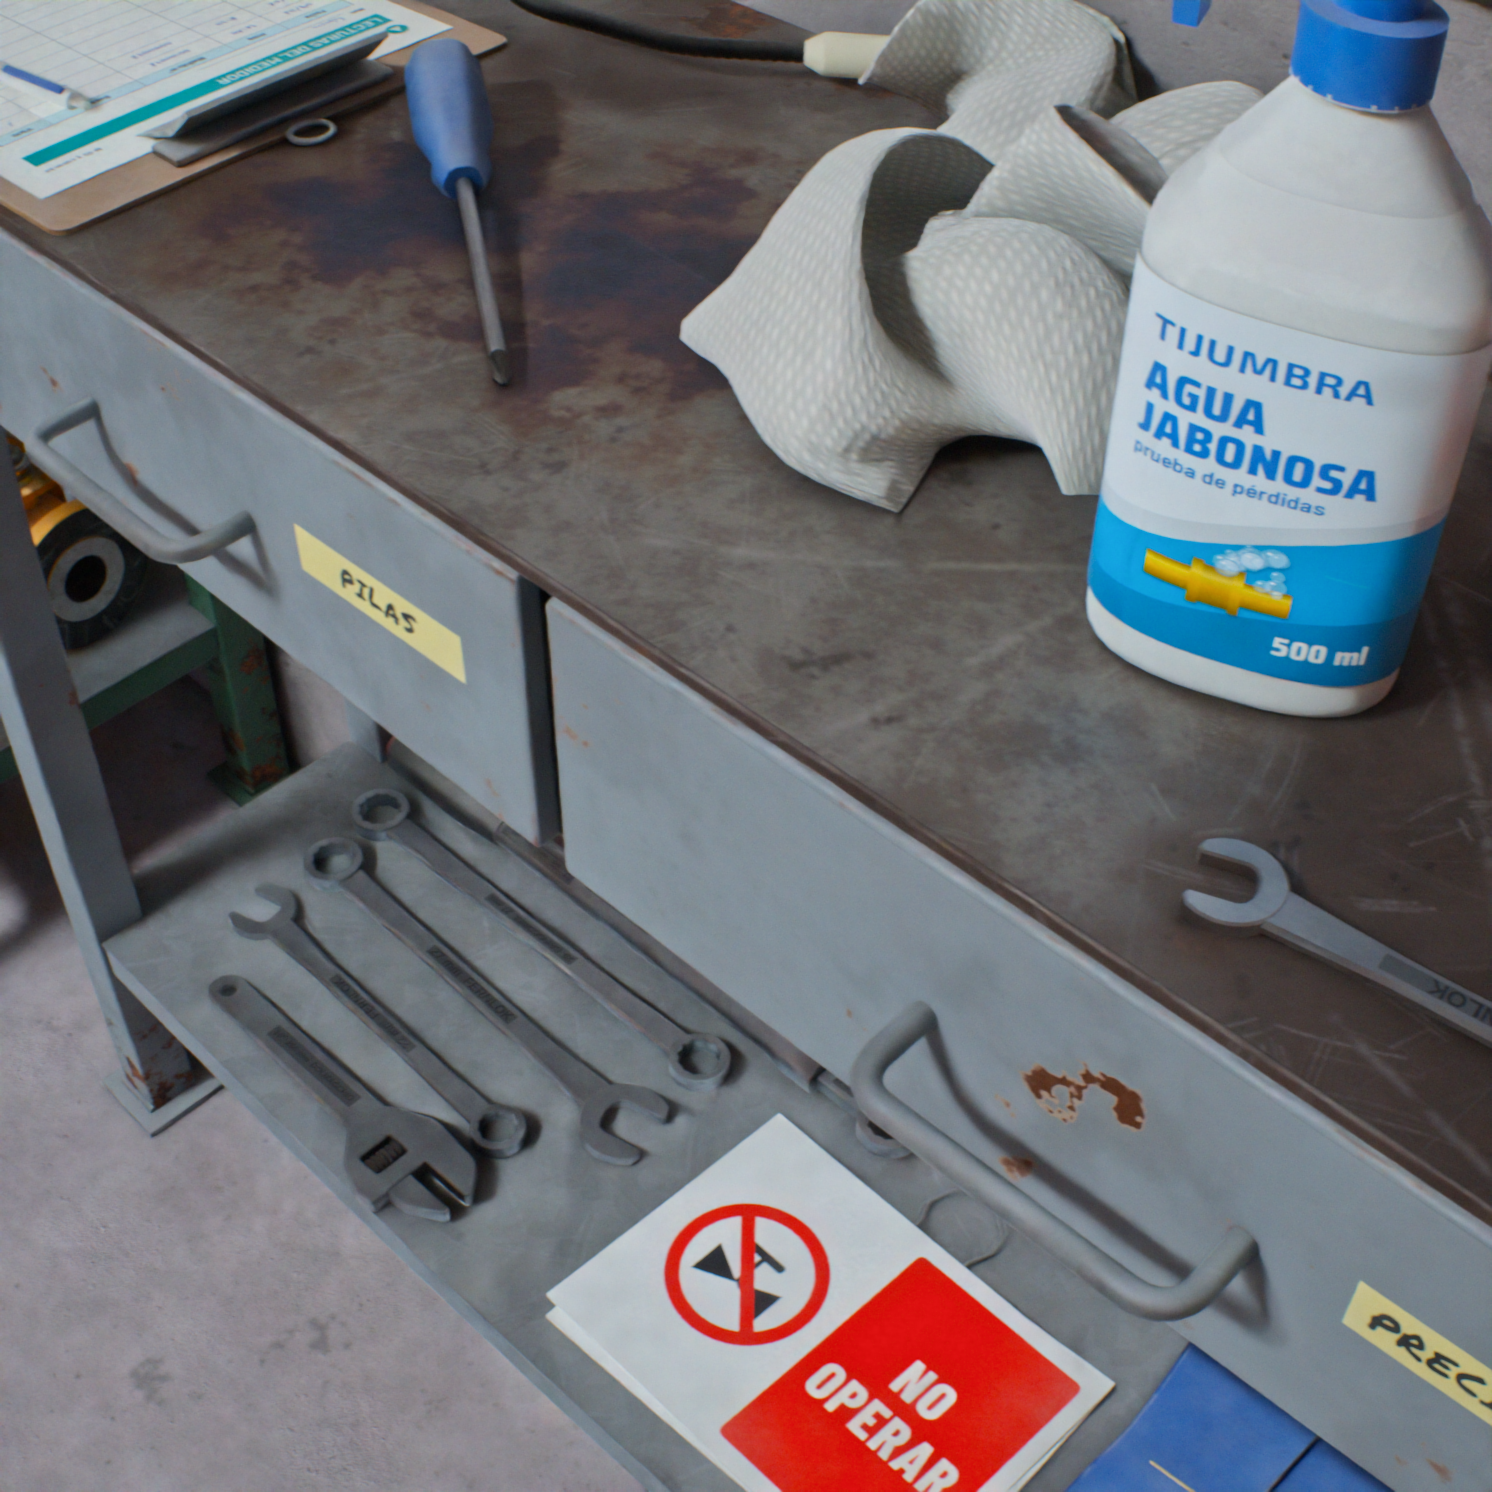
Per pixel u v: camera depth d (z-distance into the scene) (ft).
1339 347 1.462
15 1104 4.793
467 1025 4.191
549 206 2.378
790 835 1.986
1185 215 1.486
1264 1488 3.401
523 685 2.233
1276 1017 1.488
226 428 2.453
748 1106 4.052
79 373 2.717
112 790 5.599
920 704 1.737
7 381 2.946
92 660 5.020
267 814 4.631
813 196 2.032
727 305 2.084
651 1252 3.772
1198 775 1.678
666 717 2.041
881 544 1.900
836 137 2.523
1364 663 1.670
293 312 2.197
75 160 2.454
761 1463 3.452
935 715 1.727
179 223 2.351
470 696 2.337
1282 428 1.529
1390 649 1.670
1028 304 1.864
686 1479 3.448
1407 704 1.747
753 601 1.835
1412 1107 1.426
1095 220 1.941
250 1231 4.552
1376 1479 3.422
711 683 1.754
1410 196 1.403
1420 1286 1.628
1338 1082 1.443
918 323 1.971
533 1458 4.153
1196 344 1.522
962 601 1.840
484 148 2.377
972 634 1.806
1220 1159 1.745
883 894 1.920
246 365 2.118
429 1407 4.236
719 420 2.047
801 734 1.707
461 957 4.327
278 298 2.220
